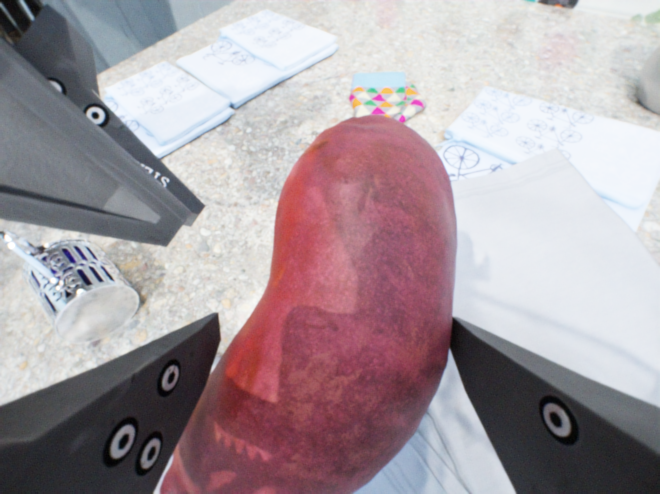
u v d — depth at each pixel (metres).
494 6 0.500
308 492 0.077
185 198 0.115
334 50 0.466
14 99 0.057
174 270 0.293
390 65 0.440
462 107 0.376
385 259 0.077
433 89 0.400
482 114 0.338
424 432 0.194
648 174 0.274
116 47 1.400
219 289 0.277
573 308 0.233
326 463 0.074
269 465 0.076
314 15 0.550
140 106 0.424
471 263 0.263
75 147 0.059
